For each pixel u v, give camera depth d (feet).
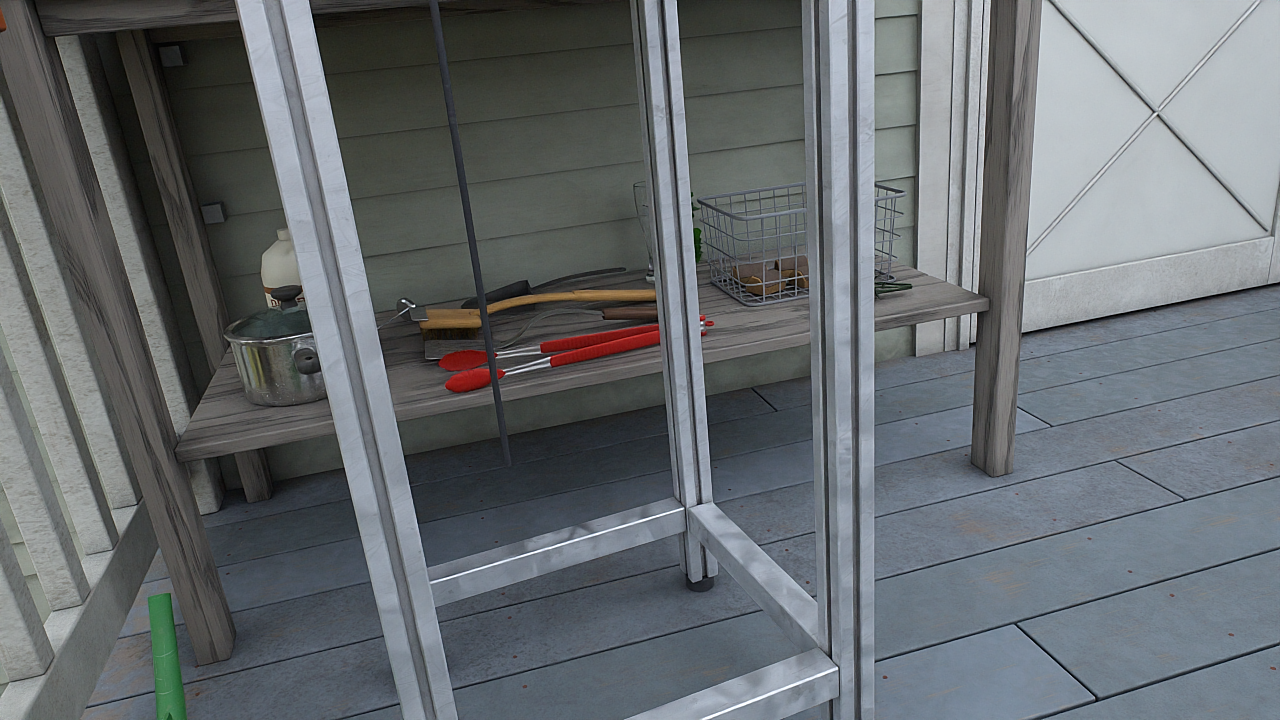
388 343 4.664
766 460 5.132
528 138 5.249
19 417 3.155
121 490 4.100
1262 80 6.469
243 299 5.103
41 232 3.681
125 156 4.633
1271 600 3.586
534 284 5.531
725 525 3.656
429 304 5.408
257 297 5.120
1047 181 6.246
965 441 5.123
